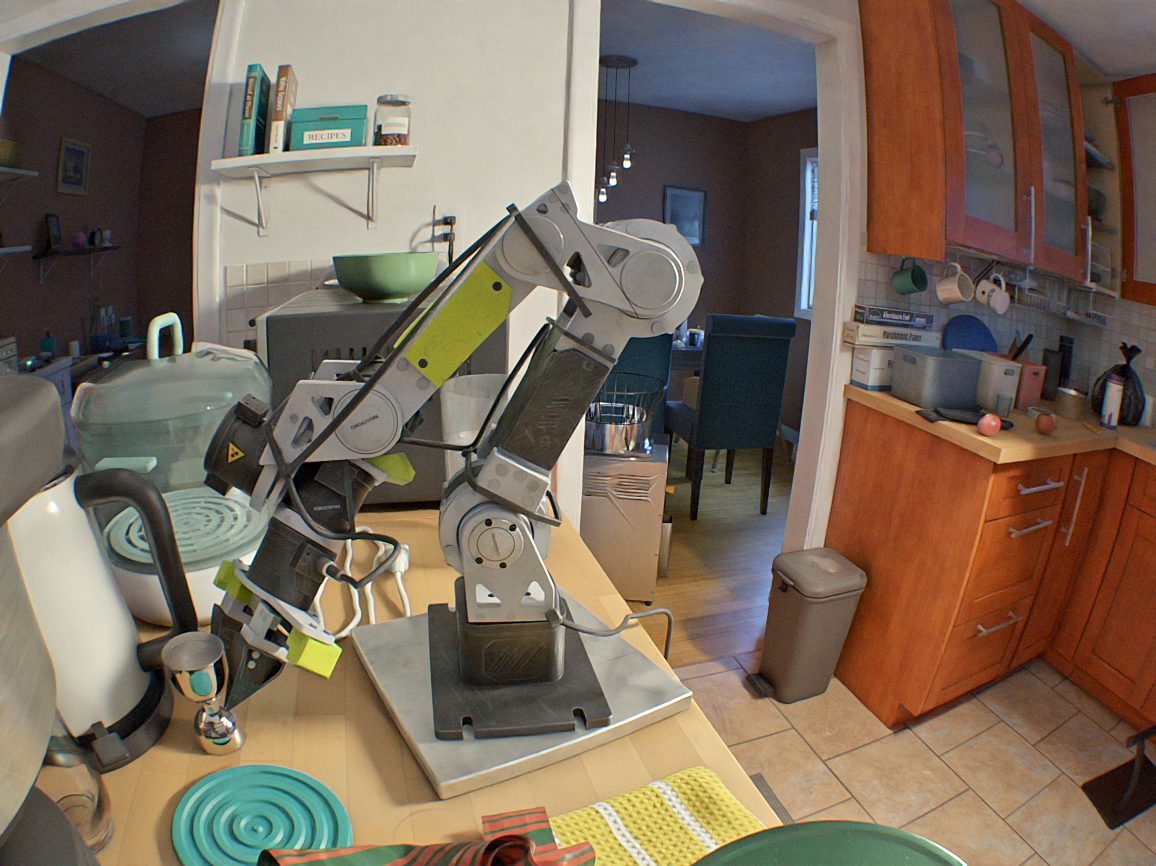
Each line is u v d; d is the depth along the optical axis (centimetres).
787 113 410.2
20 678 9.1
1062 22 131.3
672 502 338.3
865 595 178.9
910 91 141.4
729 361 293.8
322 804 35.3
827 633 171.9
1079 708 150.2
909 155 148.8
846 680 185.3
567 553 75.4
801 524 202.0
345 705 46.6
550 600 45.7
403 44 127.1
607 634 49.9
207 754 37.8
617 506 228.3
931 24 124.7
